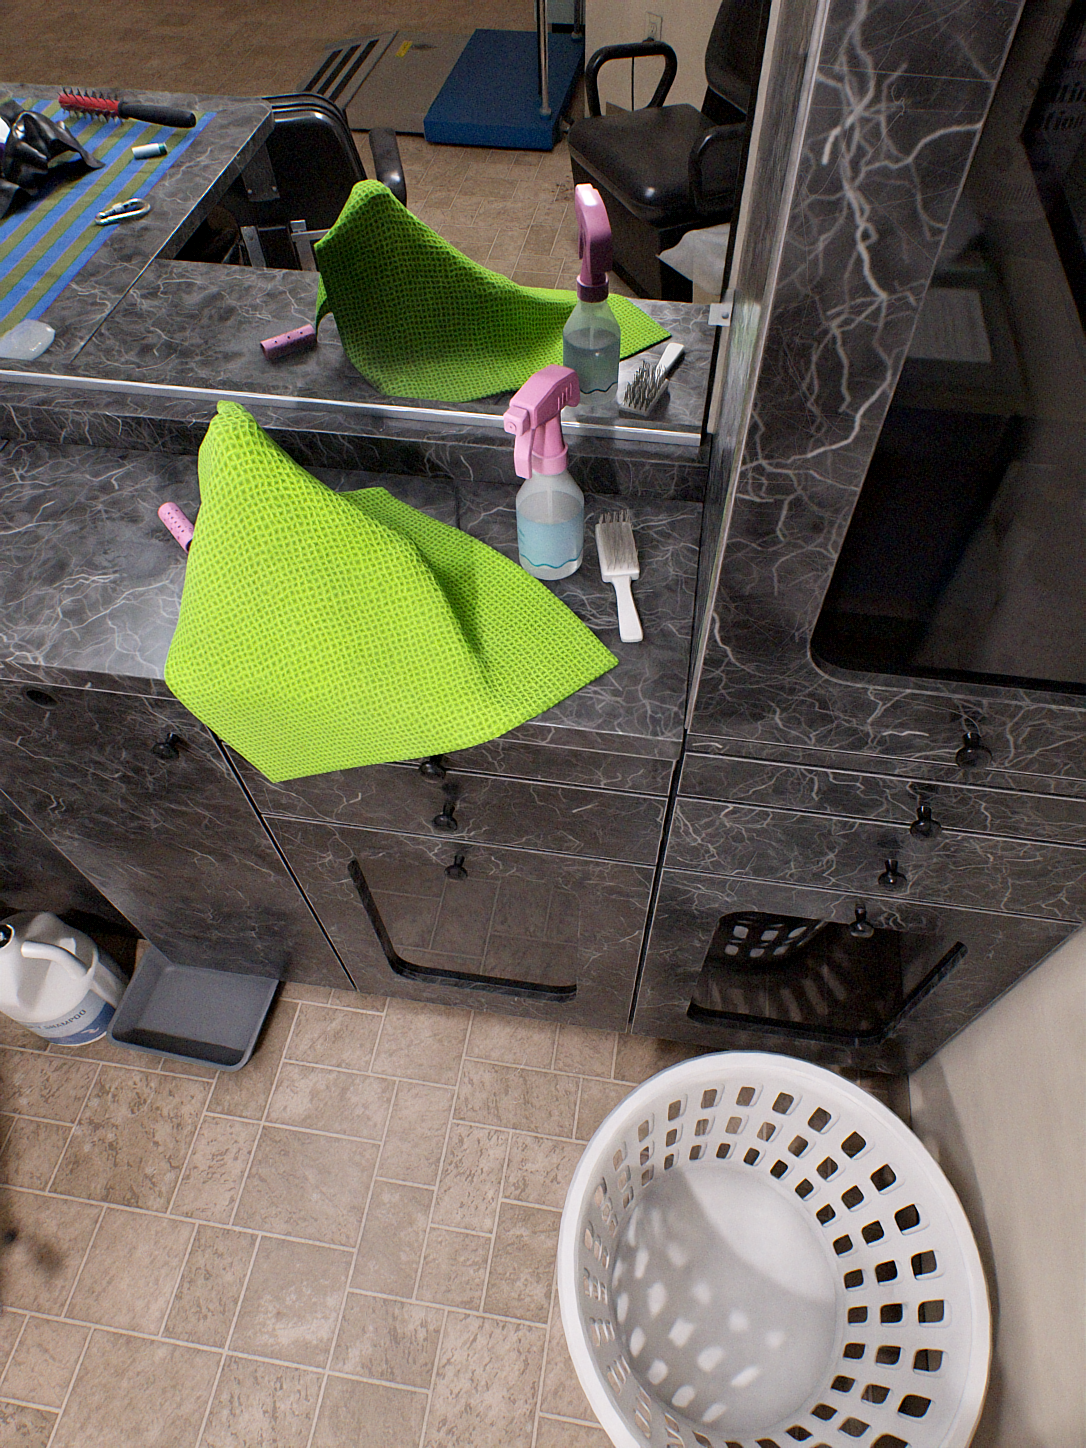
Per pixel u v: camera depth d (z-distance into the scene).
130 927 1.627
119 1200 1.422
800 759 0.768
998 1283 1.032
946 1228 1.037
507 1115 1.486
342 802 0.961
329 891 1.165
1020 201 0.633
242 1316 1.331
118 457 0.998
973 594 0.691
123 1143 1.470
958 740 0.714
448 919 1.412
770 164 0.537
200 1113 1.495
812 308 0.453
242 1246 1.383
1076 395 0.537
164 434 0.981
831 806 0.819
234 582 0.777
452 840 0.993
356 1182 1.432
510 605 0.858
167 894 1.266
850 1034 1.405
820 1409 1.258
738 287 0.752
